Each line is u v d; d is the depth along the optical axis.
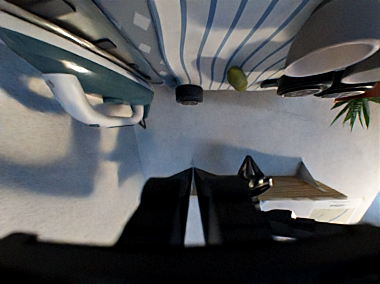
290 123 0.431
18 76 0.153
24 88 0.161
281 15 0.097
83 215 0.263
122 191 0.413
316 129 0.430
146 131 0.492
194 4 0.090
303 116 0.418
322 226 0.166
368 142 0.425
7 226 0.141
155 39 0.133
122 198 0.412
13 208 0.149
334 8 0.068
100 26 0.125
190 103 0.281
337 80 0.161
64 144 0.226
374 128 0.404
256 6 0.090
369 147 0.432
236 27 0.115
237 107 0.429
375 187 0.493
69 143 0.235
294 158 0.479
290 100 0.404
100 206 0.315
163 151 0.519
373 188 0.496
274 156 0.483
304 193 0.374
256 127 0.448
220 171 0.530
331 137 0.434
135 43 0.138
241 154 0.493
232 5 0.090
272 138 0.458
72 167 0.242
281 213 0.237
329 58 0.106
